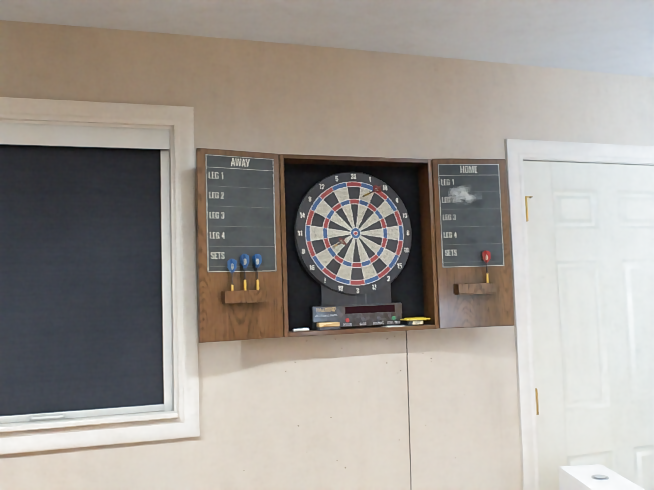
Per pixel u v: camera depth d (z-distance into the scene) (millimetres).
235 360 2269
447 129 2601
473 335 2561
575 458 2679
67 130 2163
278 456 2287
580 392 2699
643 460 2770
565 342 2707
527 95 2732
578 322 2724
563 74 2798
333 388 2369
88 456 2098
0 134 2098
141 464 2146
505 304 2448
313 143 2423
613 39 2477
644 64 2772
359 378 2402
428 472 2455
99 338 2166
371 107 2507
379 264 2421
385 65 2540
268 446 2279
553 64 2743
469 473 2507
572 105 2799
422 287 2502
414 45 2483
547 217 2717
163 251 2242
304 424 2325
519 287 2623
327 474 2335
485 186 2474
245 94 2358
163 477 2164
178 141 2259
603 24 2329
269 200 2242
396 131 2531
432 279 2423
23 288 2107
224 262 2148
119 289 2198
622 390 2763
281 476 2284
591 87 2839
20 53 2135
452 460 2490
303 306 2351
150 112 2235
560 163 2760
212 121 2313
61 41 2178
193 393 2199
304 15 2181
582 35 2429
